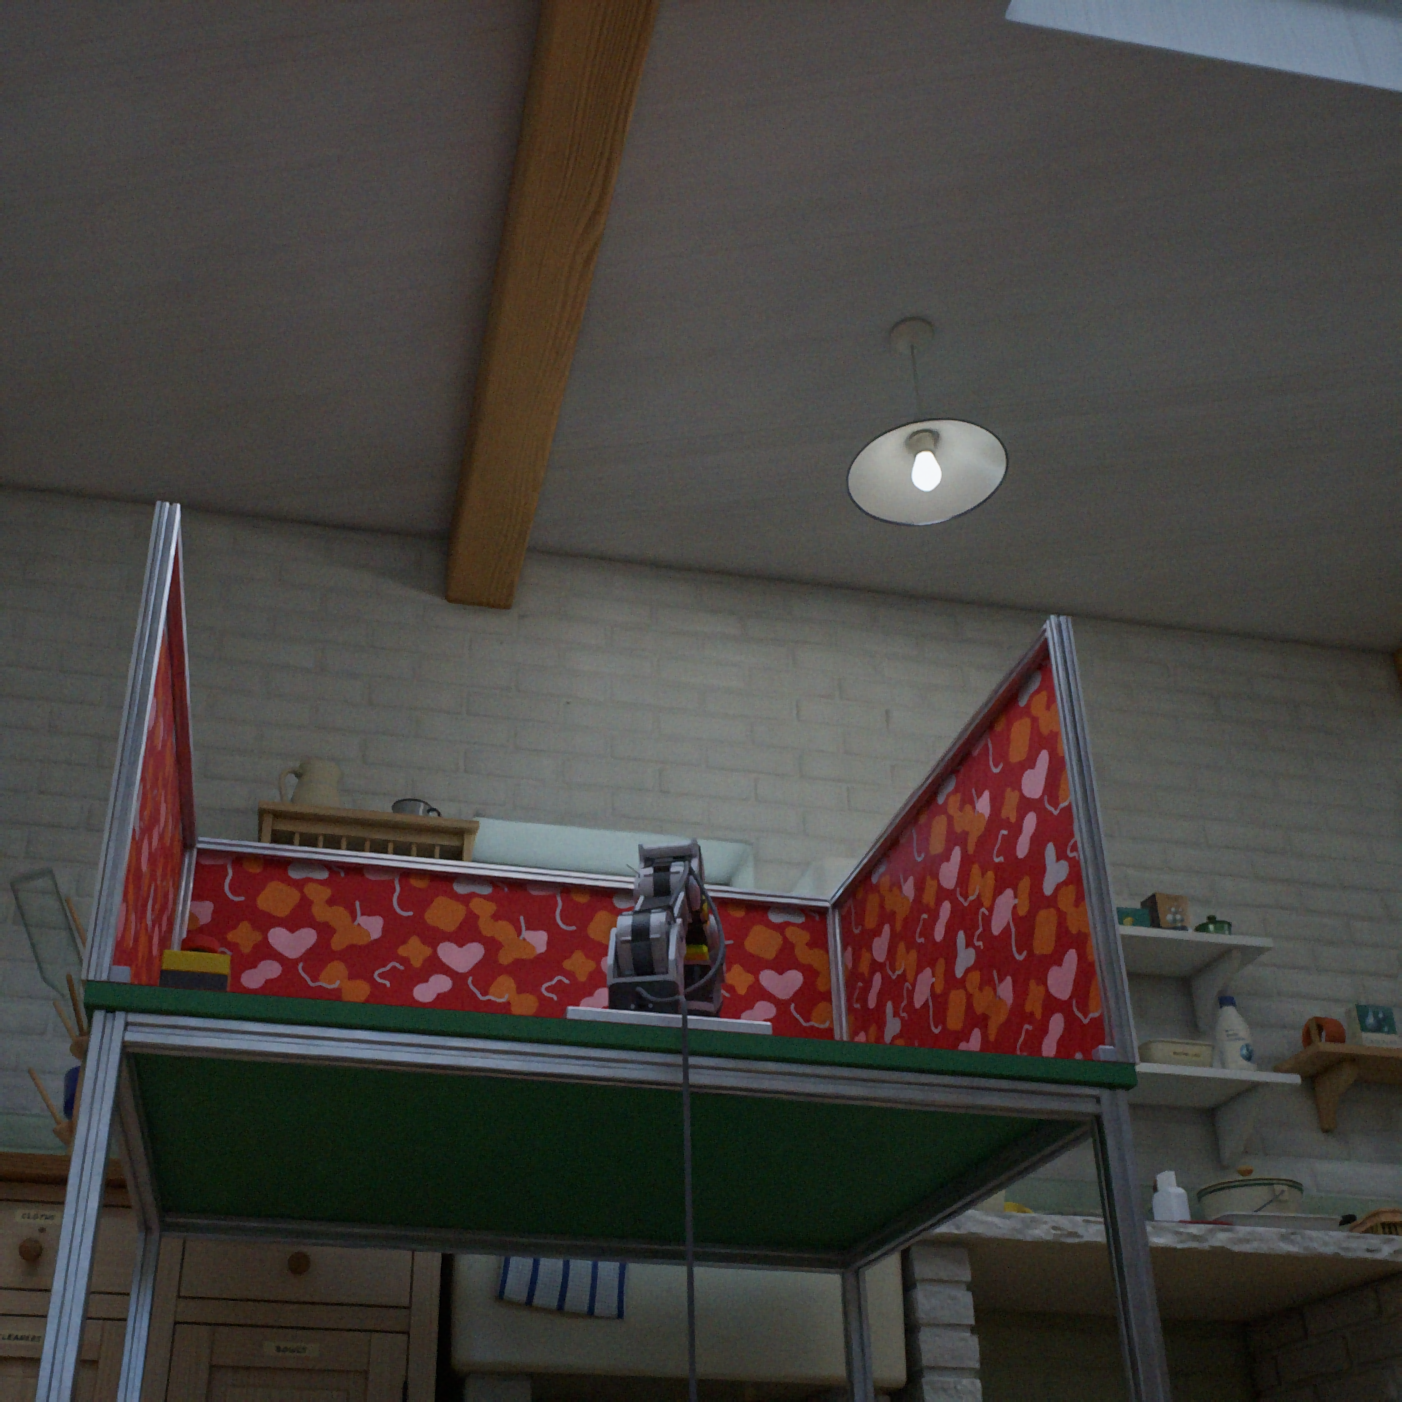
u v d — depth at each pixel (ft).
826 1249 7.943
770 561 12.540
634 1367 8.036
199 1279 7.881
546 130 8.312
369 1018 5.167
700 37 8.464
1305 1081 11.580
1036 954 6.461
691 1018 5.424
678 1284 8.246
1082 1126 5.693
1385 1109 11.603
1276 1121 11.396
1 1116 9.824
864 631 12.677
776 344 10.450
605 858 11.892
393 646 11.832
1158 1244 8.755
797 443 11.307
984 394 10.840
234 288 10.081
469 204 9.467
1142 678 12.974
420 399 10.959
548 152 8.434
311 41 8.517
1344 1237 8.977
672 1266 8.280
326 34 8.478
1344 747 13.044
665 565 12.605
